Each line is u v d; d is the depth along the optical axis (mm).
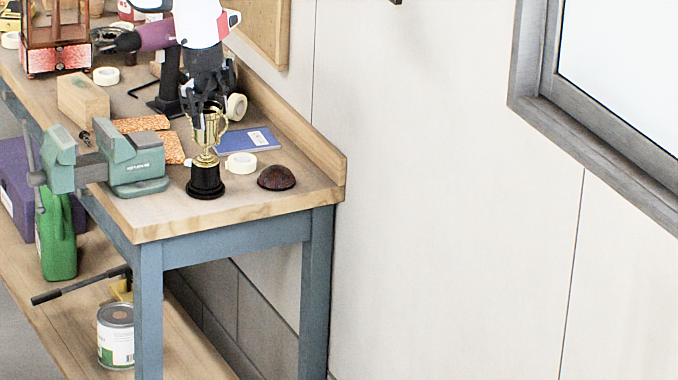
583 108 2815
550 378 2973
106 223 3585
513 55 2889
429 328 3333
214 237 3489
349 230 3564
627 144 2724
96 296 4374
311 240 3595
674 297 2611
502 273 3052
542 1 2850
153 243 3421
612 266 2745
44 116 3746
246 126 3741
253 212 3463
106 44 3980
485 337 3147
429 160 3212
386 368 3529
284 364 3979
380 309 3505
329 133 3564
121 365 4093
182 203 3444
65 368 4099
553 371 2960
